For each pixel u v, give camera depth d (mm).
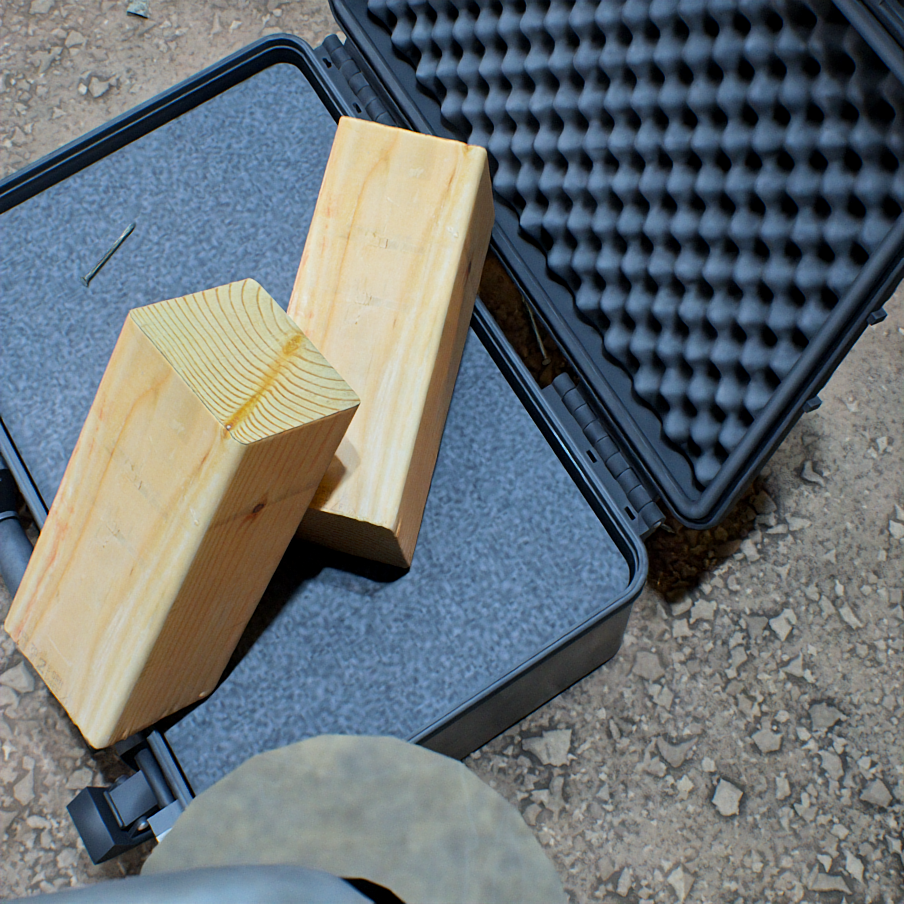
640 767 1003
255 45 1091
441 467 983
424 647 938
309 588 953
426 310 901
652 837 985
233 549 817
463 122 1040
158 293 1035
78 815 902
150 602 810
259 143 1080
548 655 920
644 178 914
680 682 1024
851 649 1031
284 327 827
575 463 972
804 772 1000
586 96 936
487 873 217
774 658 1030
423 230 915
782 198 849
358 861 215
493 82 1002
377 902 224
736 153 861
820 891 971
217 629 870
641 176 922
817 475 1079
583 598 948
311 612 948
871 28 757
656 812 991
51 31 1237
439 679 930
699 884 974
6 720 1021
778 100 834
